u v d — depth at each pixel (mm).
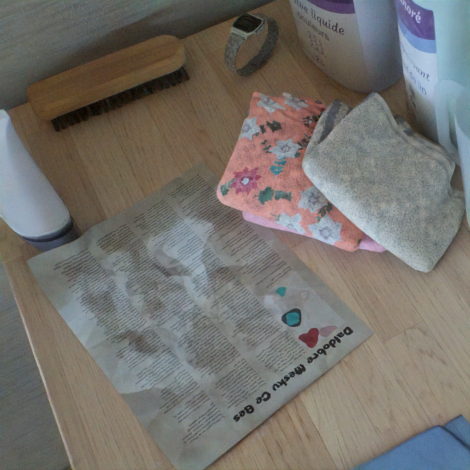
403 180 782
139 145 895
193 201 848
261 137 802
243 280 791
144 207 847
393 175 783
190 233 825
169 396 727
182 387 731
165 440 704
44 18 905
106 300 786
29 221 752
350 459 688
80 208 851
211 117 913
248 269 798
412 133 831
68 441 709
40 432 1446
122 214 841
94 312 779
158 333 763
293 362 740
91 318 776
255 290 784
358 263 796
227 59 912
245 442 701
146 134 904
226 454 696
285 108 818
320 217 775
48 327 773
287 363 740
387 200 770
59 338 766
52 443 1488
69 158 890
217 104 924
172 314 774
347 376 731
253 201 783
